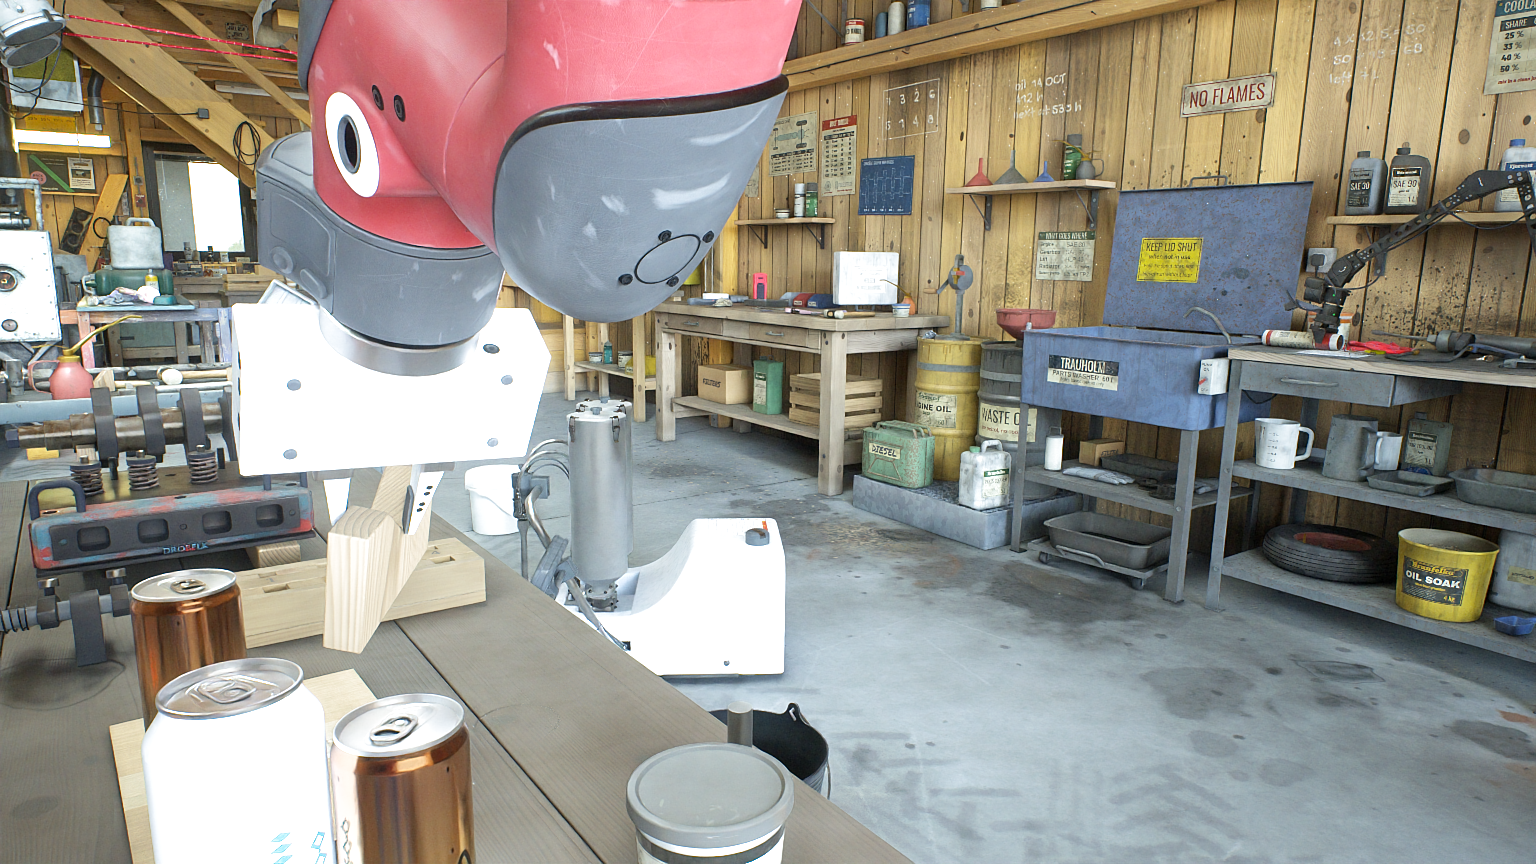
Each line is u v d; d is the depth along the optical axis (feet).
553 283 0.962
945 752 7.398
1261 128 11.417
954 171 15.401
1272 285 11.192
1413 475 9.470
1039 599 10.758
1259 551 10.857
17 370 6.906
